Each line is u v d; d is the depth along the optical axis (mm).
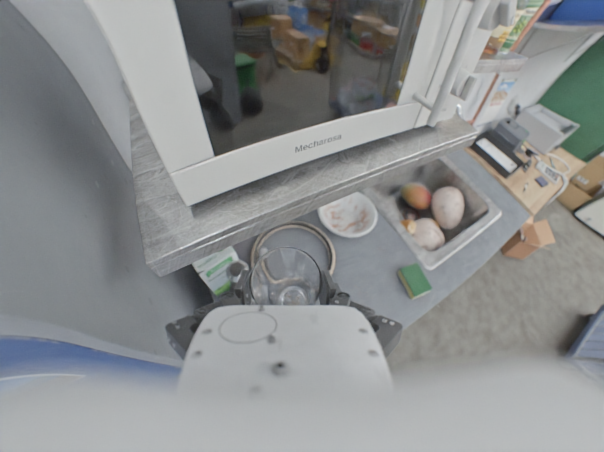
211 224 251
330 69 202
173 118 168
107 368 245
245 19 137
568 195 2089
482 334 1426
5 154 153
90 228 254
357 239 753
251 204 267
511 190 1139
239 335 115
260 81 181
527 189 1156
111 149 422
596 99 1276
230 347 106
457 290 1605
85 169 284
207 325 125
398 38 202
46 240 166
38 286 141
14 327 122
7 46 208
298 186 283
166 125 169
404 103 284
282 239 744
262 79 181
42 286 144
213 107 179
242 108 193
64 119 255
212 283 556
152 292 382
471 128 384
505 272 1686
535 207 1081
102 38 306
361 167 305
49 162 201
